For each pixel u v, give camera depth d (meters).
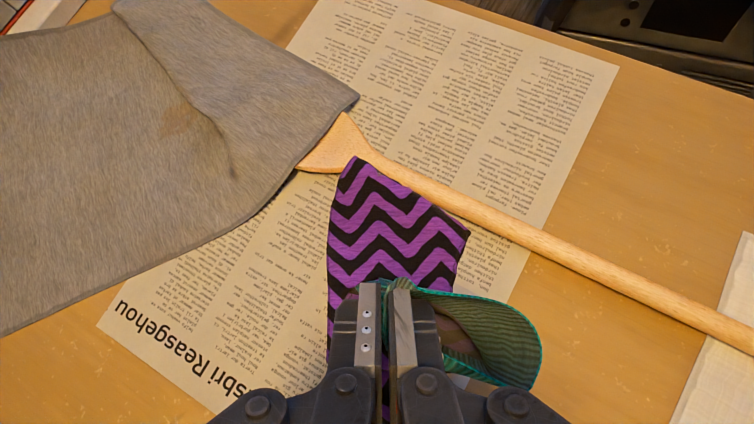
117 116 0.310
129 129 0.305
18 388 0.260
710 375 0.211
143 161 0.295
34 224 0.292
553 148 0.257
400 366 0.102
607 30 0.520
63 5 0.338
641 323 0.223
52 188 0.299
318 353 0.240
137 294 0.266
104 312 0.267
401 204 0.244
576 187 0.249
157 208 0.282
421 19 0.299
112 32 0.336
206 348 0.250
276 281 0.256
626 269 0.222
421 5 0.302
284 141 0.270
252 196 0.269
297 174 0.276
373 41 0.299
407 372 0.099
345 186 0.252
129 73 0.321
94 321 0.266
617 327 0.224
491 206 0.252
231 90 0.292
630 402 0.213
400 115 0.278
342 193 0.254
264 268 0.260
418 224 0.243
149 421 0.243
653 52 0.524
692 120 0.251
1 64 0.320
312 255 0.258
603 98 0.262
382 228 0.249
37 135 0.315
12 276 0.282
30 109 0.324
